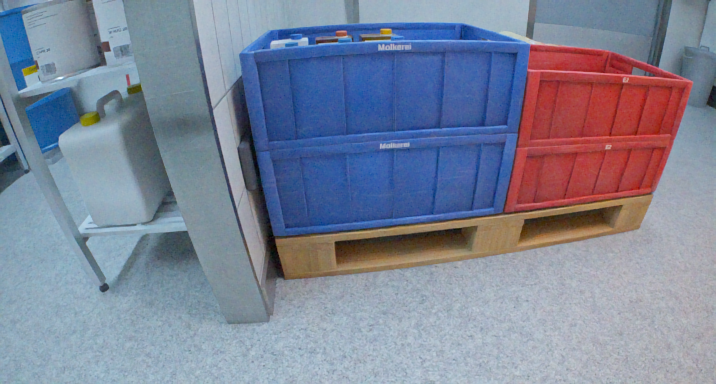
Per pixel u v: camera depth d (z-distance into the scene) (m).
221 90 0.602
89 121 0.666
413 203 0.851
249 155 0.710
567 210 0.931
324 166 0.767
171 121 0.519
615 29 2.378
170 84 0.488
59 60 0.581
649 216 1.095
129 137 0.724
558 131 0.799
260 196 0.883
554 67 1.104
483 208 0.890
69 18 0.566
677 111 0.811
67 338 0.699
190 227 0.629
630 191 0.937
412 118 0.736
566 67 1.108
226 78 0.635
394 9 2.107
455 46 0.658
